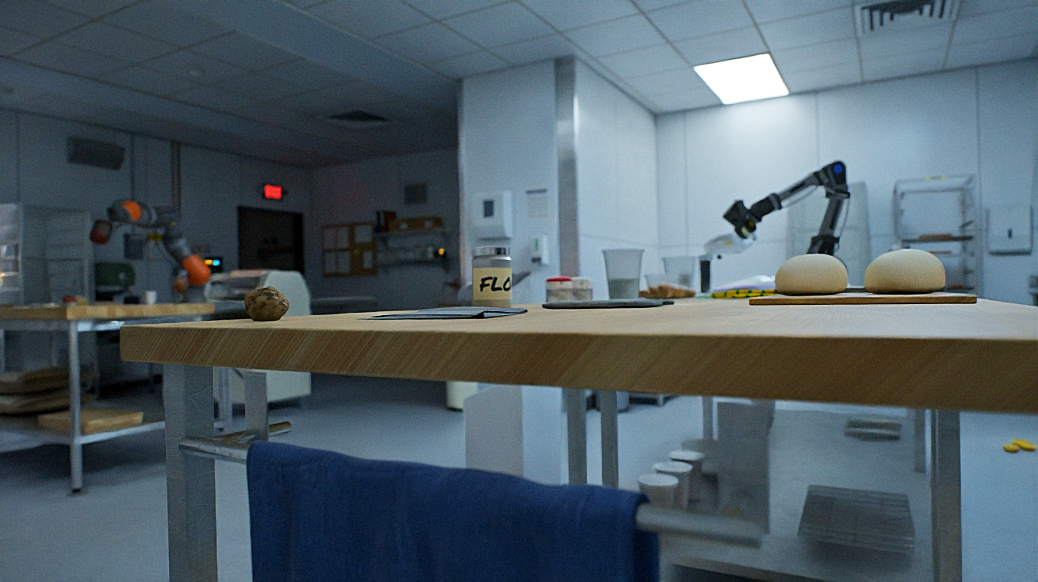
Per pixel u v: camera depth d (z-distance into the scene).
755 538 0.332
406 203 8.302
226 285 5.470
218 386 4.569
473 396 2.297
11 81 5.223
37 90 5.492
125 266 6.357
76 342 3.132
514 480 0.405
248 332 0.622
